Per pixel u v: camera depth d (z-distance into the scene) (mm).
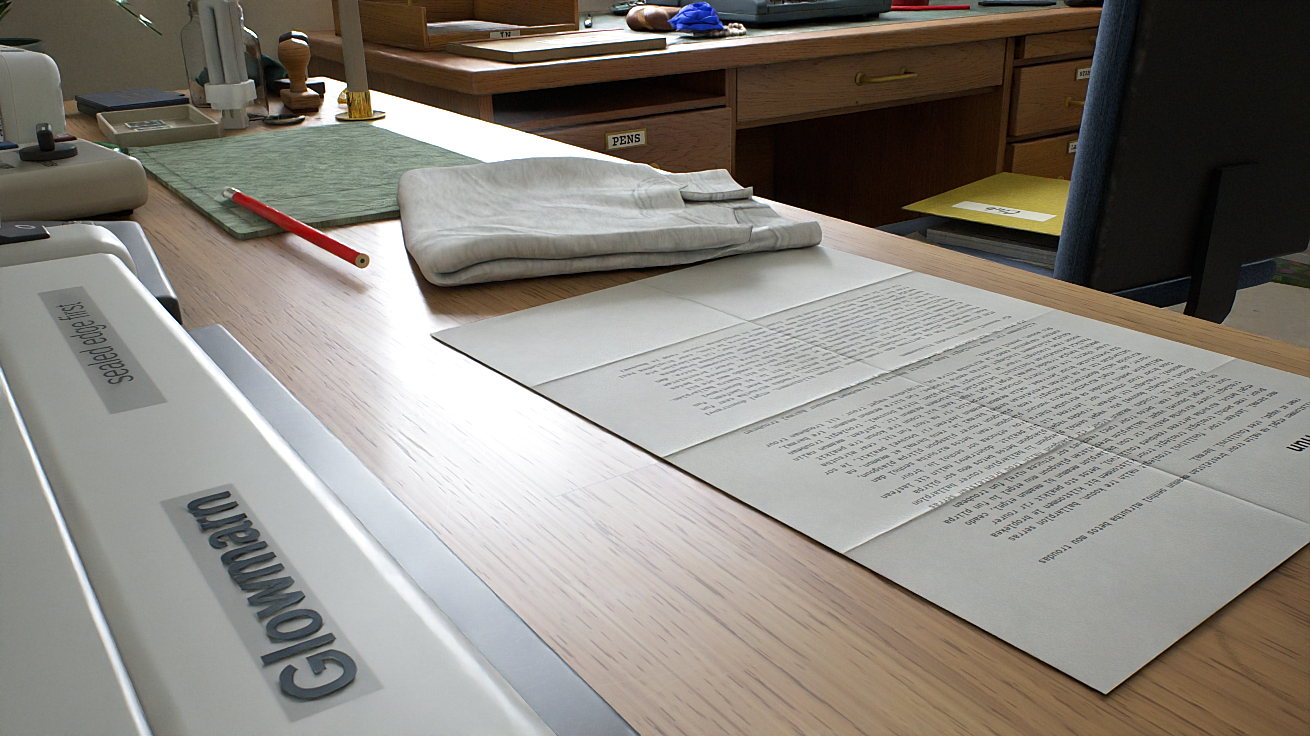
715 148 1661
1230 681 242
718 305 481
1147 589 274
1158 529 301
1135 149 1288
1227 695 238
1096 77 1273
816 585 280
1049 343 431
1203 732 228
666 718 235
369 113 968
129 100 993
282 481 199
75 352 261
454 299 498
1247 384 390
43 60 811
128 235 546
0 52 814
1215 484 323
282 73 1103
